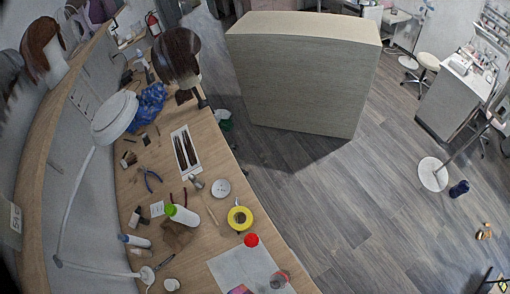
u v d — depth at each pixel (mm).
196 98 981
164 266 498
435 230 1255
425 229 1278
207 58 2830
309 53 1186
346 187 1572
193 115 909
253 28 1187
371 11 1901
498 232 1057
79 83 596
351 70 1216
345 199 1512
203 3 5003
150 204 639
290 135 1902
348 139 1847
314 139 1864
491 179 1417
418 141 1787
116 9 831
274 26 1184
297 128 1889
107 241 436
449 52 2050
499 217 1147
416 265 1112
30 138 176
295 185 1607
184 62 652
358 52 1093
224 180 695
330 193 1550
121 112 355
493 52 1414
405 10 2307
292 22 1212
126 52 2305
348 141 1834
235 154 1801
